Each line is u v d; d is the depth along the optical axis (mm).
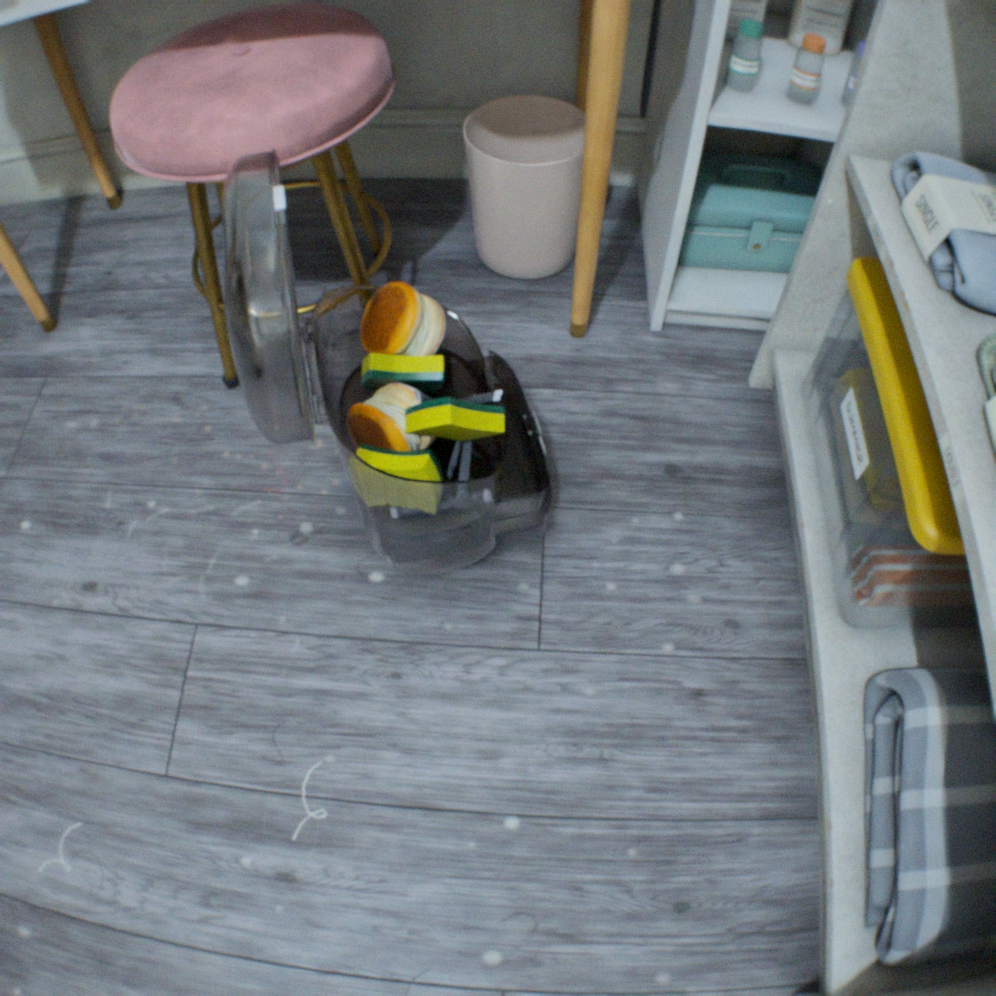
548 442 1048
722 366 1114
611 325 1155
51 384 1120
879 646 800
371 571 955
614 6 679
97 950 713
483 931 743
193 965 714
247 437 1059
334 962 724
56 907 735
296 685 881
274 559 964
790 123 814
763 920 737
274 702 871
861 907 659
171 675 886
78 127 1161
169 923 737
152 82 745
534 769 832
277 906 753
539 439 979
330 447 1048
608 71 750
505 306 1176
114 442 1060
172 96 724
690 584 941
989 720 647
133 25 1061
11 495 1017
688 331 1149
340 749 844
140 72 770
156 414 1083
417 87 1192
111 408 1091
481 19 1073
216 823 798
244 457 1042
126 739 844
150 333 1166
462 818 805
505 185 1035
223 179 742
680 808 805
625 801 811
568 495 1006
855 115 686
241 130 706
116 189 1364
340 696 875
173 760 833
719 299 1103
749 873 765
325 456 1041
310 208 1308
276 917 747
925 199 634
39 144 1258
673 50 942
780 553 960
